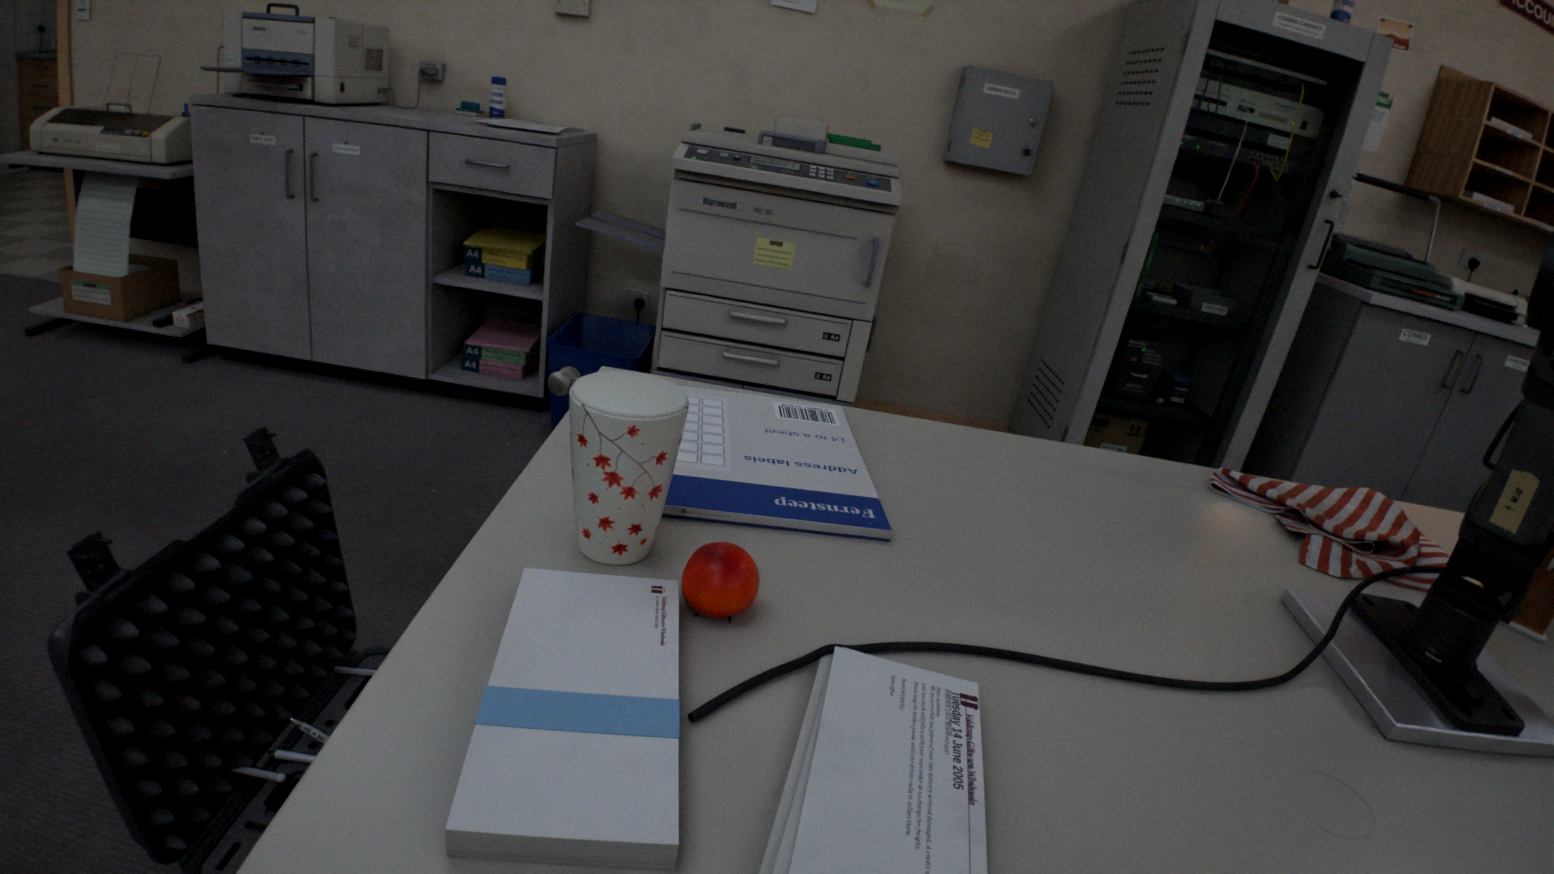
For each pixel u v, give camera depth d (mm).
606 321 2686
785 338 2274
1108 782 470
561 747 410
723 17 2577
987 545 730
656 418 548
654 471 571
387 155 2293
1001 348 2966
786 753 458
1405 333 2252
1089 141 2657
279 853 342
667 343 2301
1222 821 449
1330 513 915
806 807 409
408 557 1793
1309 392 2437
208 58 2699
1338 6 2032
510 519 645
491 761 393
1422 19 2390
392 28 2639
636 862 370
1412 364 2288
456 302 2699
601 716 434
